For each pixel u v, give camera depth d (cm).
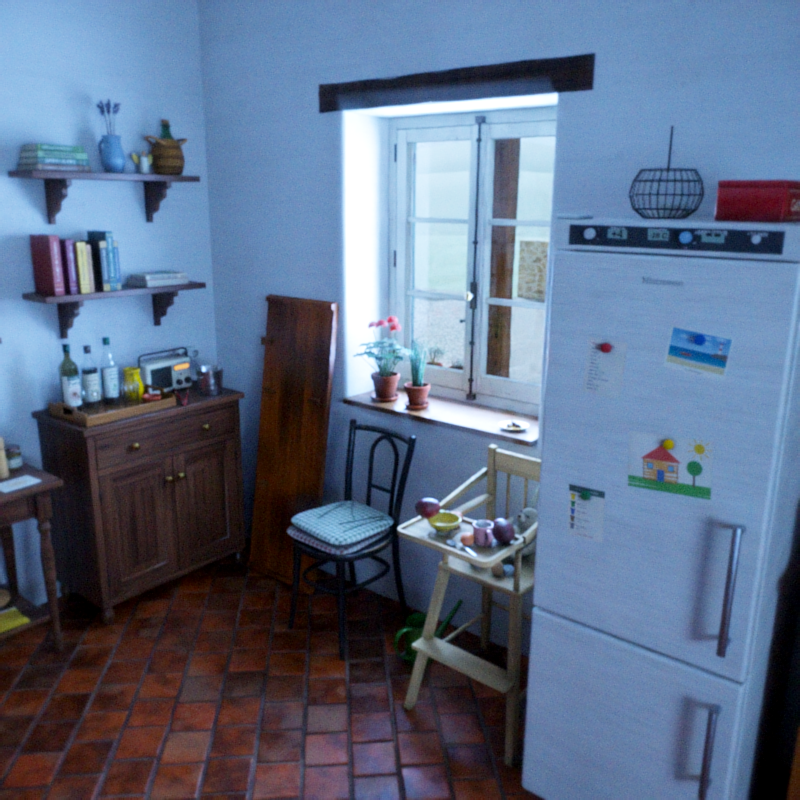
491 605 310.6
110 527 329.0
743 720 197.7
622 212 256.1
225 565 393.6
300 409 361.5
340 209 334.7
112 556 332.2
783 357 168.6
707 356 178.9
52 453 334.8
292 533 318.7
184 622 340.6
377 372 353.1
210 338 405.3
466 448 316.8
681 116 238.4
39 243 315.6
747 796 222.6
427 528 255.9
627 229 185.3
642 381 190.1
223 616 345.8
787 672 243.5
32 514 298.5
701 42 230.7
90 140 336.3
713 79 230.6
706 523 186.9
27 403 333.9
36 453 340.9
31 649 319.3
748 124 227.0
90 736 268.3
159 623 339.7
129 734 269.5
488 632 316.6
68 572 347.9
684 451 186.8
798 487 202.9
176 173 354.1
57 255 313.5
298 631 335.4
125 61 342.8
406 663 312.2
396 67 301.8
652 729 207.6
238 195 374.6
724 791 197.9
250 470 411.4
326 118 329.5
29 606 318.0
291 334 362.4
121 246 356.3
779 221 183.9
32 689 294.3
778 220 184.0
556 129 265.3
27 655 315.2
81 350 349.4
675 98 238.5
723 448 180.8
